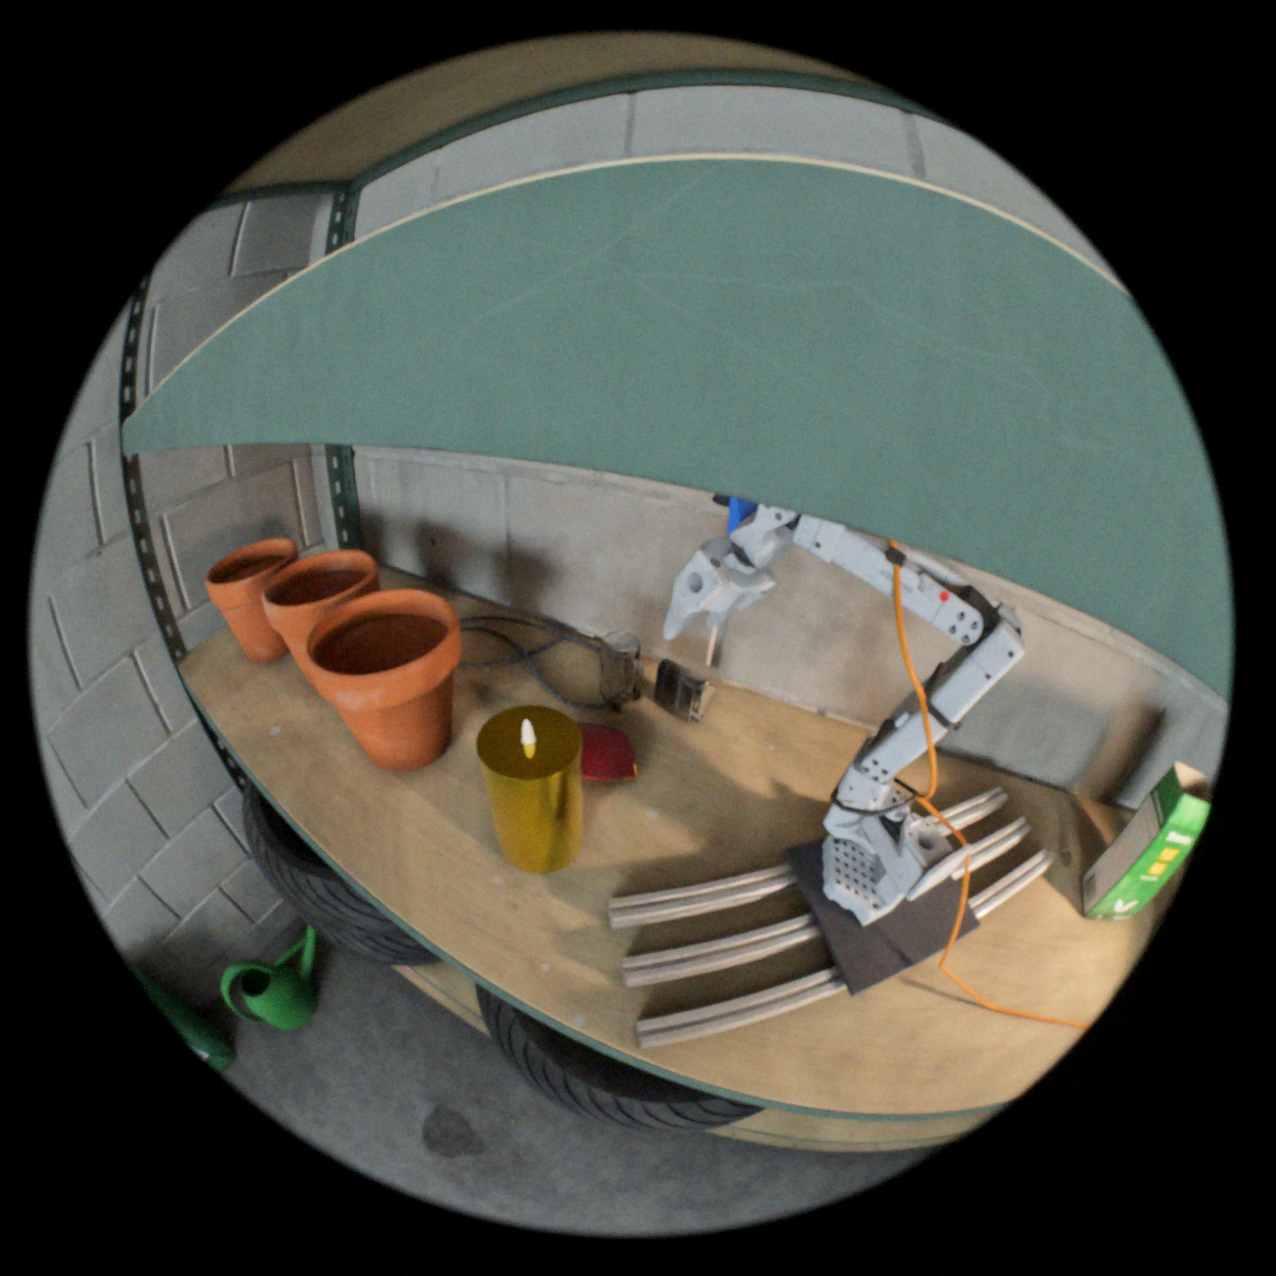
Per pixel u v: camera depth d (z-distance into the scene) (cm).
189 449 55.5
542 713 35.9
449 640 40.5
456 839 38.9
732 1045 24.7
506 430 6.4
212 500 64.3
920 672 48.9
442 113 29.9
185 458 55.4
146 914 49.9
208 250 35.2
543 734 34.0
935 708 25.4
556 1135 63.9
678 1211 41.2
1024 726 44.4
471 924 32.1
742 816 43.5
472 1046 83.1
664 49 17.6
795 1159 53.9
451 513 70.5
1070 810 40.2
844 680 54.1
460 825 40.3
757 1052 24.1
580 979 29.3
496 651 63.6
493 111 32.8
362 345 6.8
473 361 6.1
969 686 24.0
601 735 47.8
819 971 29.6
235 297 48.9
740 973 30.0
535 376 5.8
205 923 69.3
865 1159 47.0
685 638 61.8
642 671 60.8
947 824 29.9
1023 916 29.9
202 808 72.5
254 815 50.1
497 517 66.7
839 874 33.2
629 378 5.3
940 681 26.4
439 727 44.4
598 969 30.1
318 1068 62.8
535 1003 27.2
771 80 20.7
